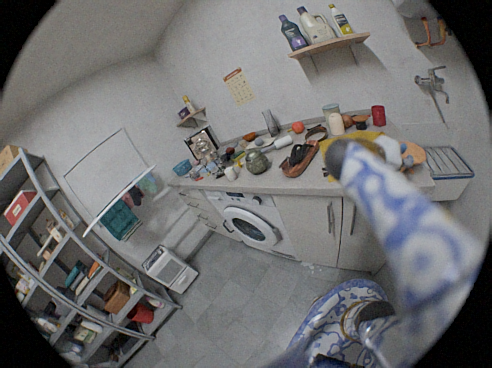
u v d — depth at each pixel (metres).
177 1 0.506
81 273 0.437
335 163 0.181
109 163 0.955
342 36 0.352
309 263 0.945
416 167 0.218
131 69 0.985
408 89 0.335
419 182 0.187
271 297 0.840
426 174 0.177
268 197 0.660
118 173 1.026
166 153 1.414
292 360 0.059
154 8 0.460
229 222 1.058
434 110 0.249
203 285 1.159
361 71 0.490
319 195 0.429
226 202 0.956
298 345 0.116
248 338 0.584
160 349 0.508
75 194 0.671
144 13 0.453
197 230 1.660
